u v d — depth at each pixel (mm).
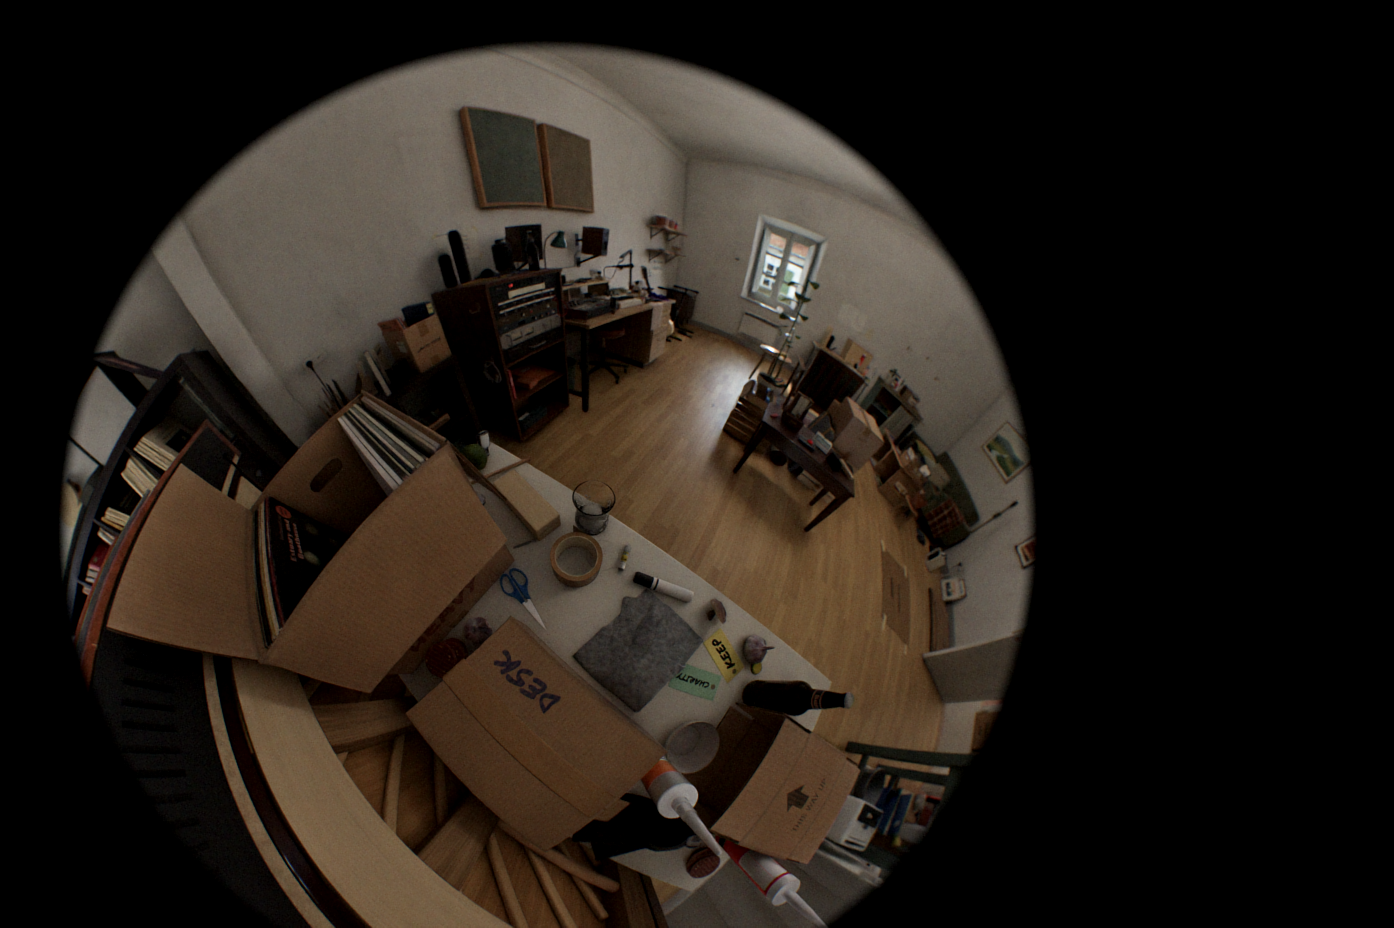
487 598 486
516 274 864
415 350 898
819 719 614
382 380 867
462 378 1181
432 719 268
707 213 1272
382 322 811
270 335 476
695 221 1492
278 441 744
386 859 78
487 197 612
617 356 2261
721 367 2233
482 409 1678
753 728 284
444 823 183
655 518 1353
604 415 1819
